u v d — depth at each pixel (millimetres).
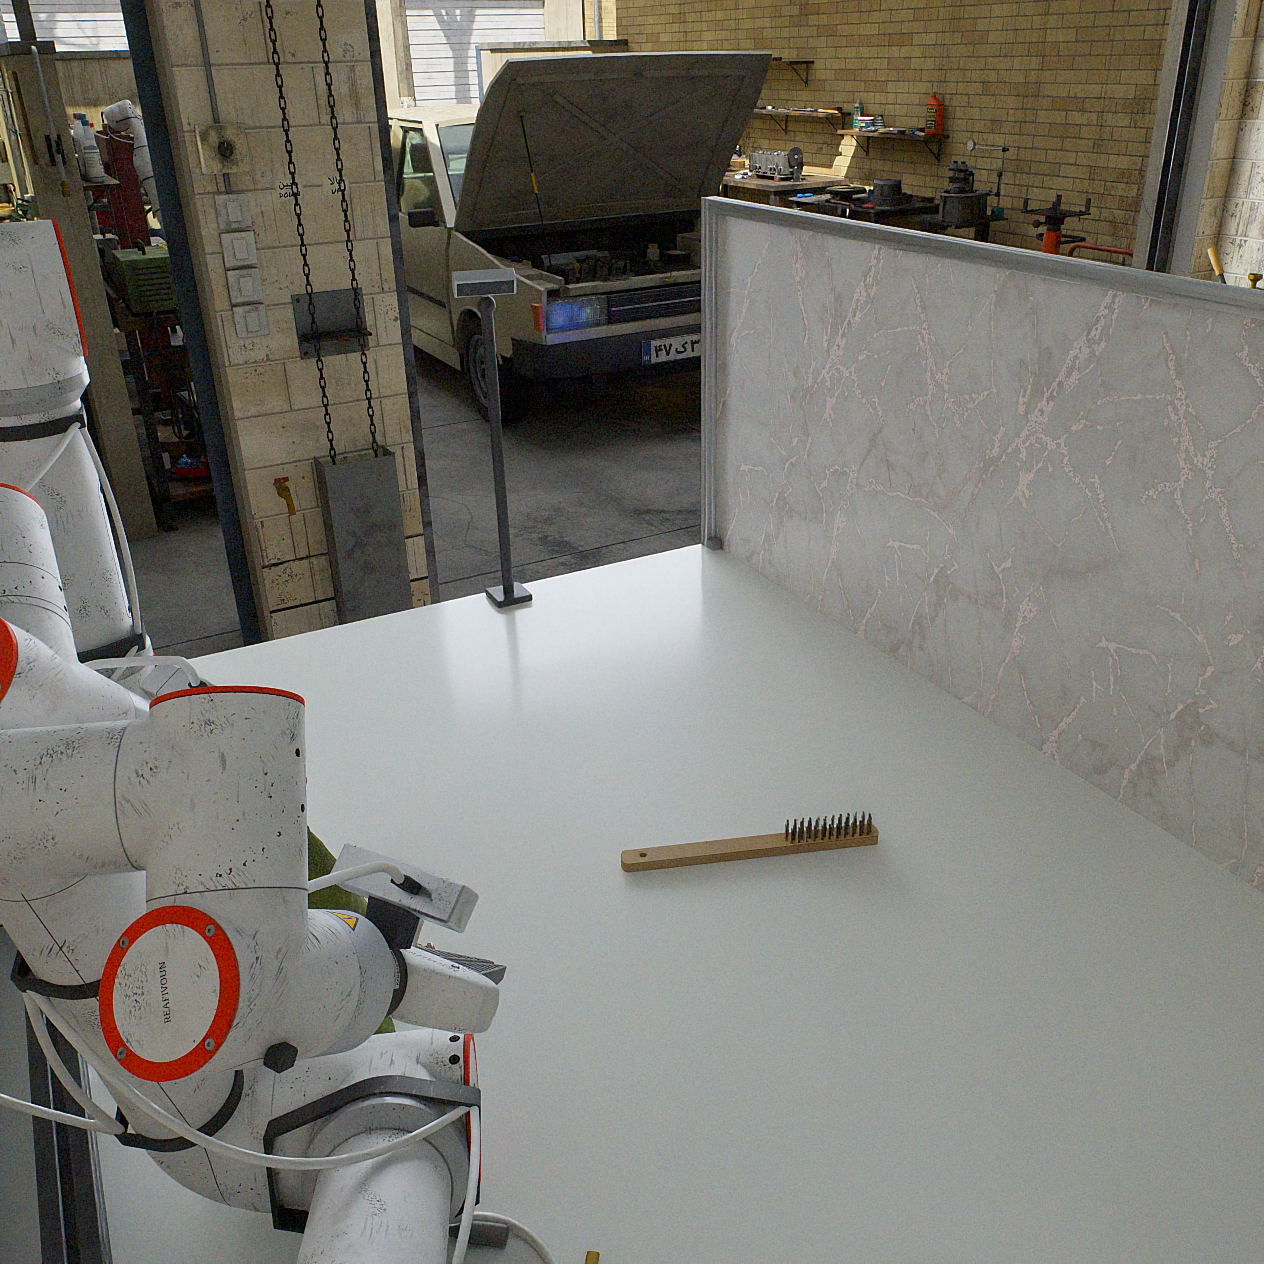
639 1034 1060
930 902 1213
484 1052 1045
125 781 578
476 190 5692
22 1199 920
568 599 1904
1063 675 1400
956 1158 934
